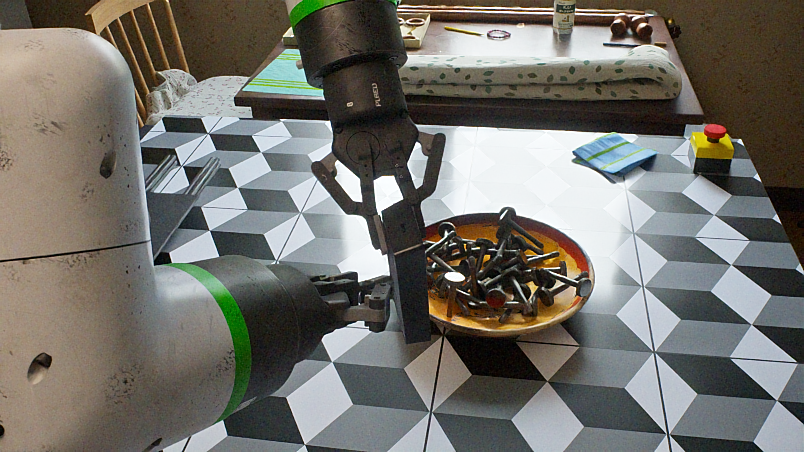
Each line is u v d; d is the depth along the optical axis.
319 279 0.608
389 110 0.681
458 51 2.000
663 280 1.152
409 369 1.010
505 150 1.523
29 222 0.326
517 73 1.683
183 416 0.392
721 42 2.377
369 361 1.025
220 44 2.659
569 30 2.083
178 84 2.301
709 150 1.395
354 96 0.673
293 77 1.882
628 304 1.107
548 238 1.188
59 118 0.332
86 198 0.339
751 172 1.419
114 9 2.078
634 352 1.022
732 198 1.344
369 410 0.950
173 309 0.396
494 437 0.907
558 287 1.068
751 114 2.494
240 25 2.606
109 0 2.051
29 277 0.326
